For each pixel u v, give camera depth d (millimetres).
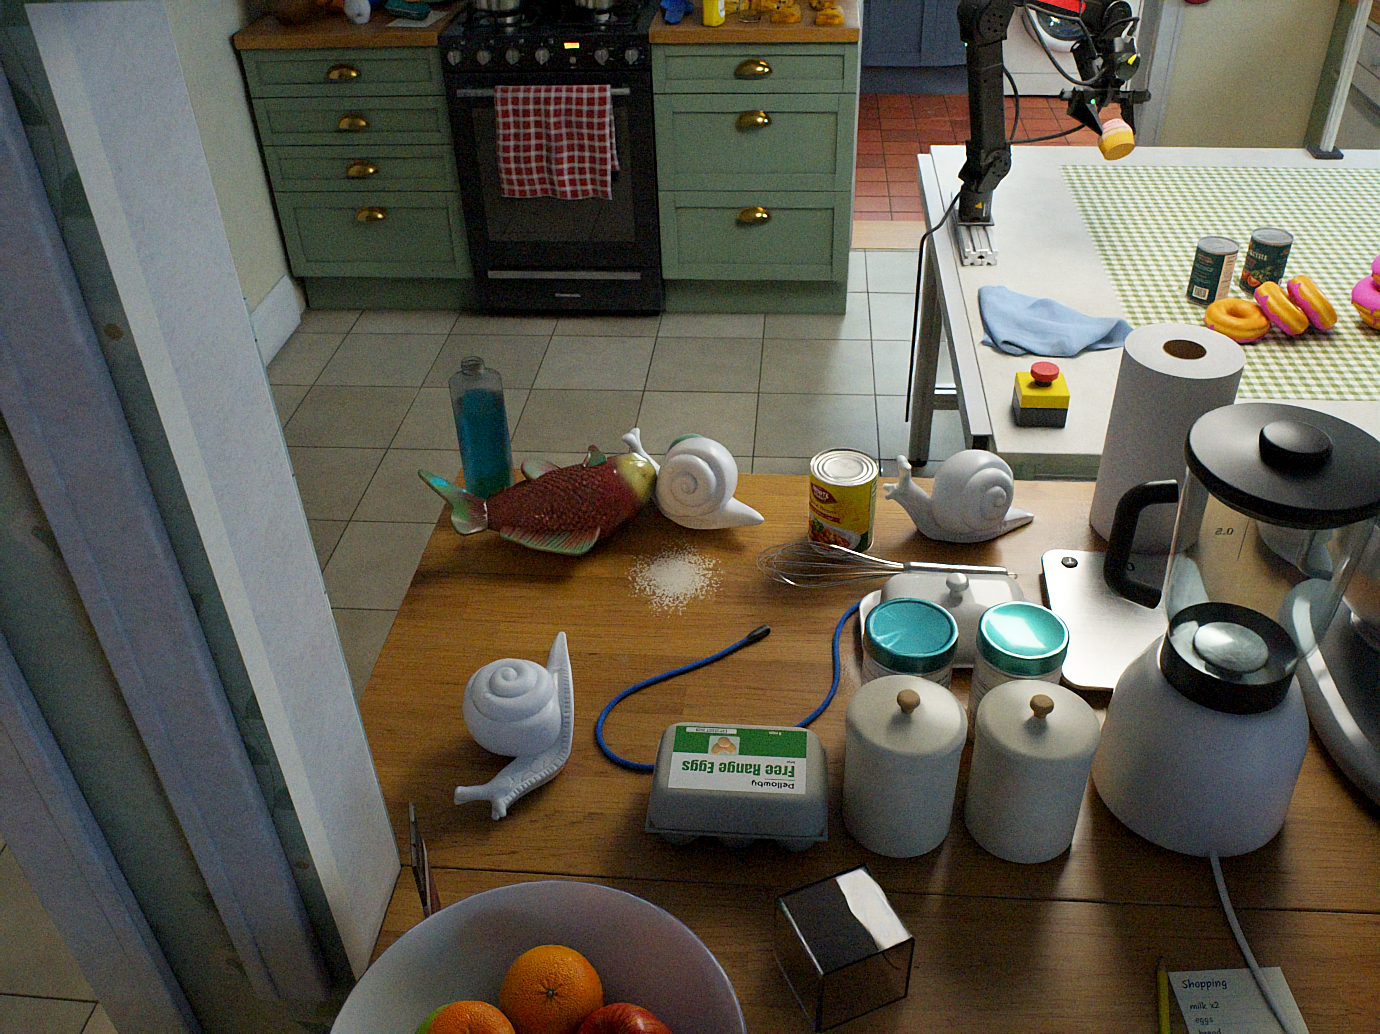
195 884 879
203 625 718
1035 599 1299
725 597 1318
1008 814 990
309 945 890
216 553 695
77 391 604
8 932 2050
